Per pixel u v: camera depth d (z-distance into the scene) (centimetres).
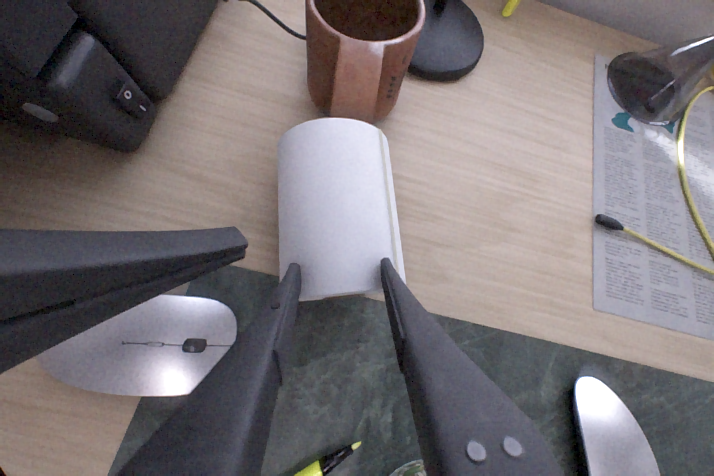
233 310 21.2
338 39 18.4
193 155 23.8
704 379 26.6
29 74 14.5
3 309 8.5
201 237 13.2
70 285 9.4
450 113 29.4
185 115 24.5
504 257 26.3
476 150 28.7
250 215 23.3
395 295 12.8
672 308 27.9
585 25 36.4
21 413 18.0
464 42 30.1
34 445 17.7
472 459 6.8
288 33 28.4
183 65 25.6
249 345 10.2
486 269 25.7
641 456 21.3
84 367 17.2
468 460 6.8
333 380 21.2
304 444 19.9
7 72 15.5
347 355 21.8
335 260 15.7
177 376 18.1
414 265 24.6
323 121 17.9
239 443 7.3
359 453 20.3
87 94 17.3
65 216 21.1
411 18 21.8
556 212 28.5
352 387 21.3
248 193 23.7
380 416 21.1
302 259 16.2
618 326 26.5
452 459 6.9
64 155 22.1
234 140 24.7
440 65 29.0
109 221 21.5
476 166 28.3
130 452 18.3
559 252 27.4
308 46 21.7
